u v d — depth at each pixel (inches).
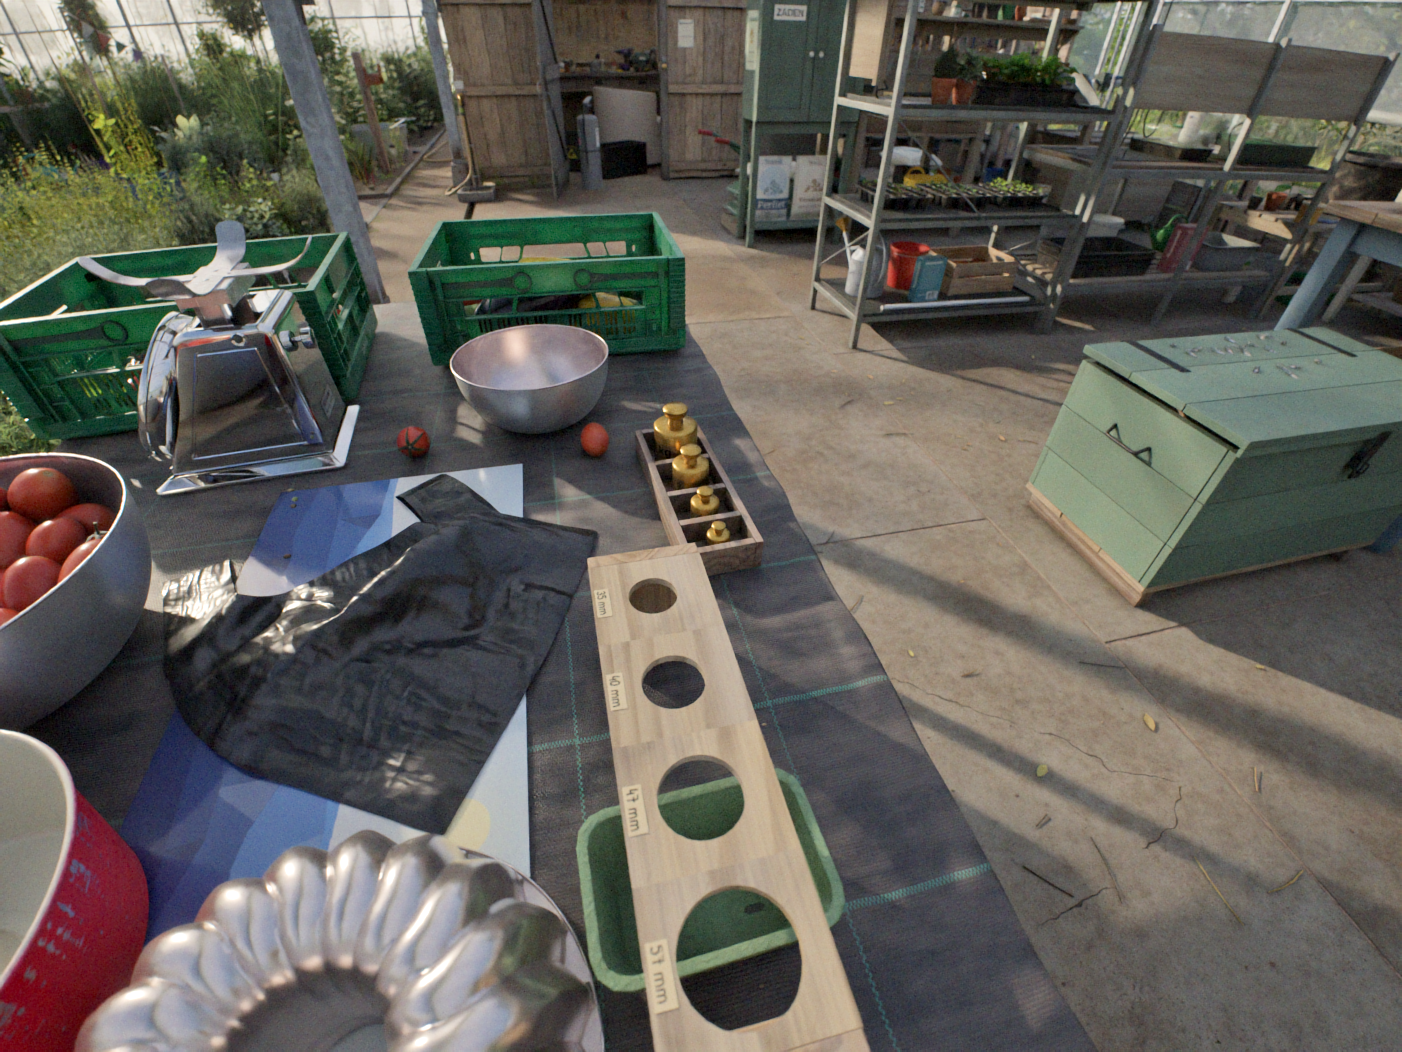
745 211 173.98
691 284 142.50
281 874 10.90
